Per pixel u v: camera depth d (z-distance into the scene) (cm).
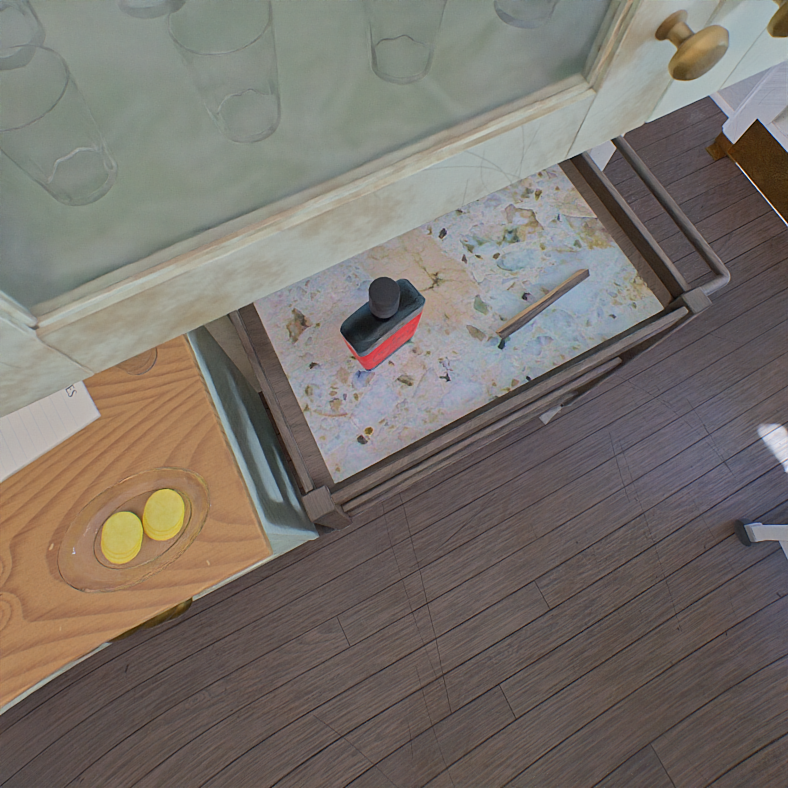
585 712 146.4
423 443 94.5
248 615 154.7
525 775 141.8
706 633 153.3
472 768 142.0
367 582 158.1
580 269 106.1
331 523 109.2
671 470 169.5
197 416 85.2
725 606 155.7
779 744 146.4
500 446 172.2
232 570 77.3
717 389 178.9
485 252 107.6
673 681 149.2
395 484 116.9
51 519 79.5
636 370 181.3
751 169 204.5
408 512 165.1
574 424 174.8
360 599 156.4
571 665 150.2
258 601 156.1
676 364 182.0
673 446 172.2
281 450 168.2
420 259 107.1
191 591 76.2
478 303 103.7
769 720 147.7
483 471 169.5
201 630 153.2
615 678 149.2
